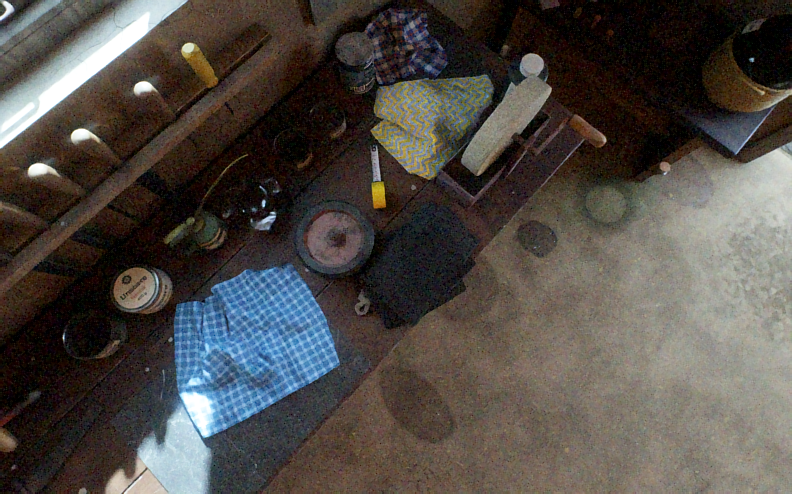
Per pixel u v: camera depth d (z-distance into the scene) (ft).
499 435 5.328
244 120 3.279
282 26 2.876
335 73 3.446
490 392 5.452
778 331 5.641
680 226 5.993
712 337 5.622
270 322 2.914
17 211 2.102
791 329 5.648
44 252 2.327
